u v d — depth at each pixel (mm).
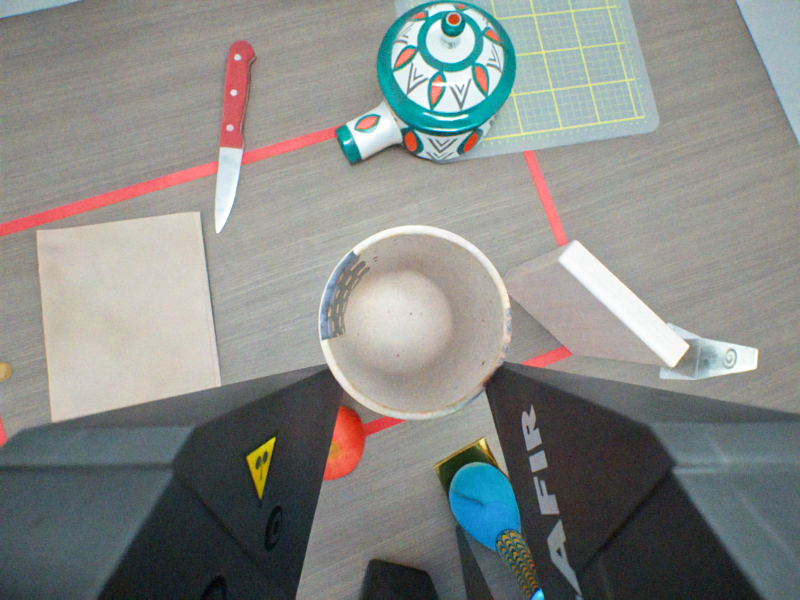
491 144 355
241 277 324
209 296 317
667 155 374
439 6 268
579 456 55
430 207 346
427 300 186
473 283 123
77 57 330
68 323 303
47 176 318
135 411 51
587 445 53
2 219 311
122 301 309
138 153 327
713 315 361
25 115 321
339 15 357
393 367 177
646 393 57
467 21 264
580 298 245
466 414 329
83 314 305
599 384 67
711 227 370
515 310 343
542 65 369
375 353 180
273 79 345
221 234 326
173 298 313
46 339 296
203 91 338
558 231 355
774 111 391
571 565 59
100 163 323
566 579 61
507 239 350
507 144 357
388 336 185
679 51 388
